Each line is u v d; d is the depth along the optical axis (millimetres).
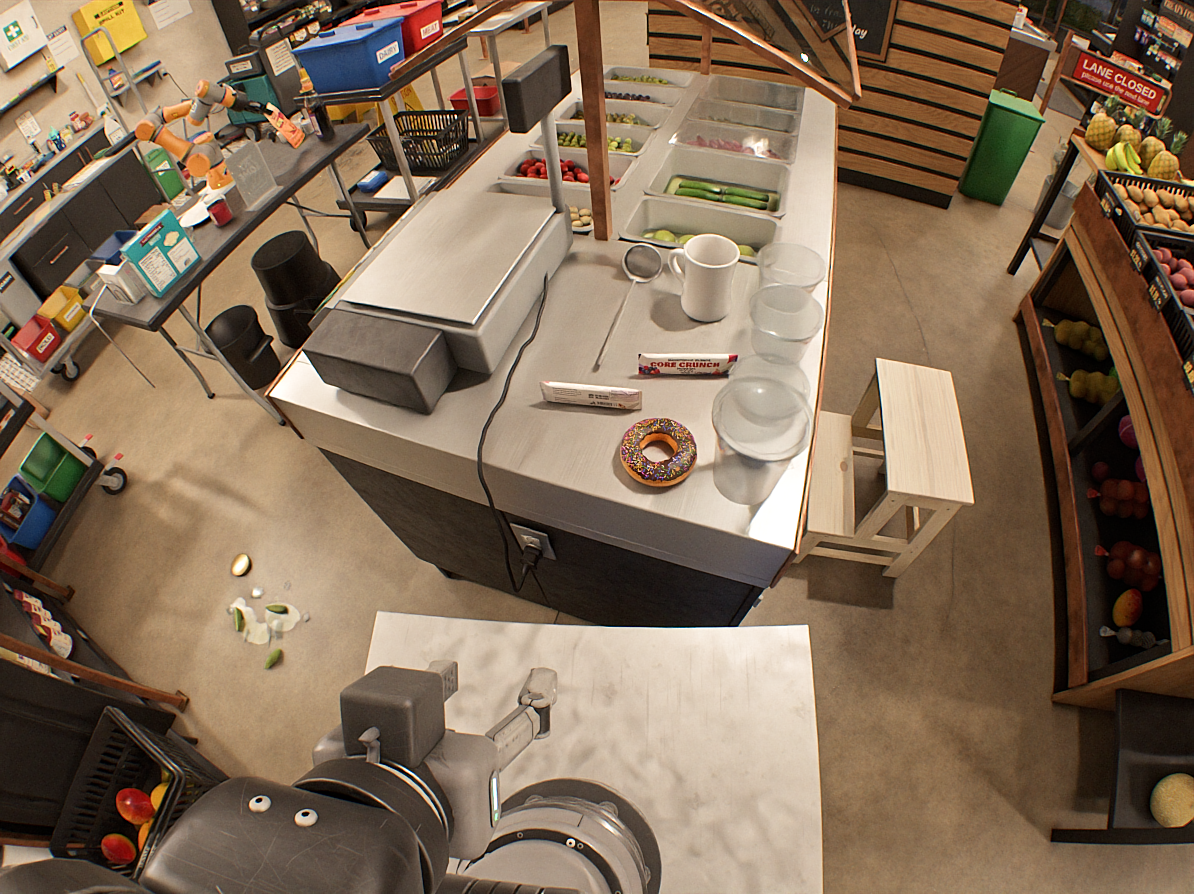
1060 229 2442
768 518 667
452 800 123
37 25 1884
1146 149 1349
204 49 3476
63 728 884
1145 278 1100
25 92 2031
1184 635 736
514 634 656
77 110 2619
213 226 1500
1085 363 1678
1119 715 903
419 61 793
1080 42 3846
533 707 195
